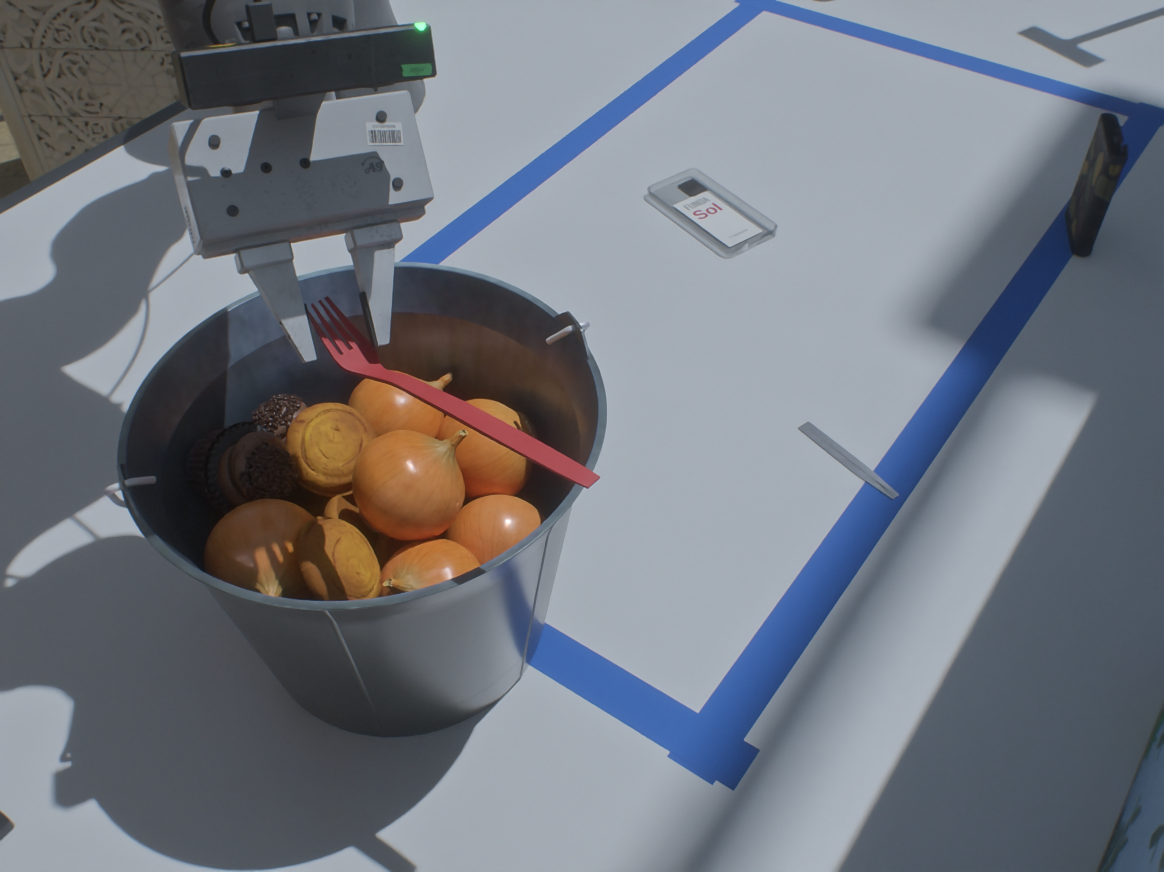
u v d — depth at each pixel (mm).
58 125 2409
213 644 916
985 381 1117
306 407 863
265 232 620
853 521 996
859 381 1120
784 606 935
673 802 818
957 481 1027
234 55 536
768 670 893
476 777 833
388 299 655
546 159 1401
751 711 868
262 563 738
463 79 1540
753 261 1255
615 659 902
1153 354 1141
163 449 785
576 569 964
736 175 1372
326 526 754
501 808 817
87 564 974
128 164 1406
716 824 806
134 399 774
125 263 1267
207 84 534
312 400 914
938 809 812
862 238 1281
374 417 860
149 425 777
